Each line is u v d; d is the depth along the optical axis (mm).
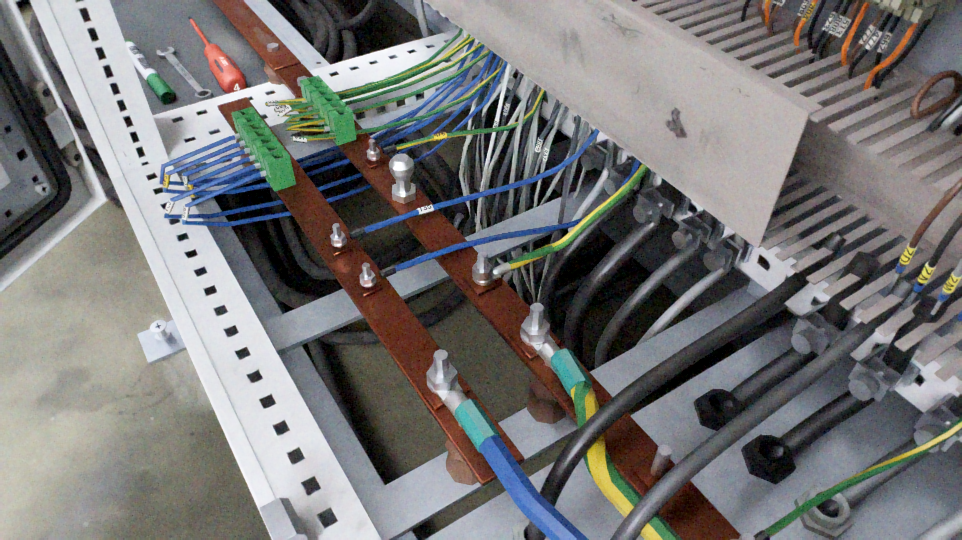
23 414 760
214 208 665
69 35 574
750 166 444
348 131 636
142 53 864
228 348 518
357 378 798
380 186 598
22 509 684
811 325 474
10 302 875
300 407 482
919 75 429
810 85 419
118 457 725
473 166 749
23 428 748
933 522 448
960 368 393
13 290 890
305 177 606
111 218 989
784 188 508
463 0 663
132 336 838
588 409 414
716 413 489
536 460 726
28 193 602
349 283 517
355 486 465
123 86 621
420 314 867
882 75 409
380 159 620
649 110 503
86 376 796
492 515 448
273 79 779
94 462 720
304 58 870
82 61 590
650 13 481
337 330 848
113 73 610
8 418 756
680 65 462
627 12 484
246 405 483
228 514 682
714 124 456
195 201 576
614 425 433
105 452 728
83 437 741
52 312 864
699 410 500
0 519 676
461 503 692
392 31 1395
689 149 484
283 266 882
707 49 445
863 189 494
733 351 830
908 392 463
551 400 476
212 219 654
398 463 722
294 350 545
